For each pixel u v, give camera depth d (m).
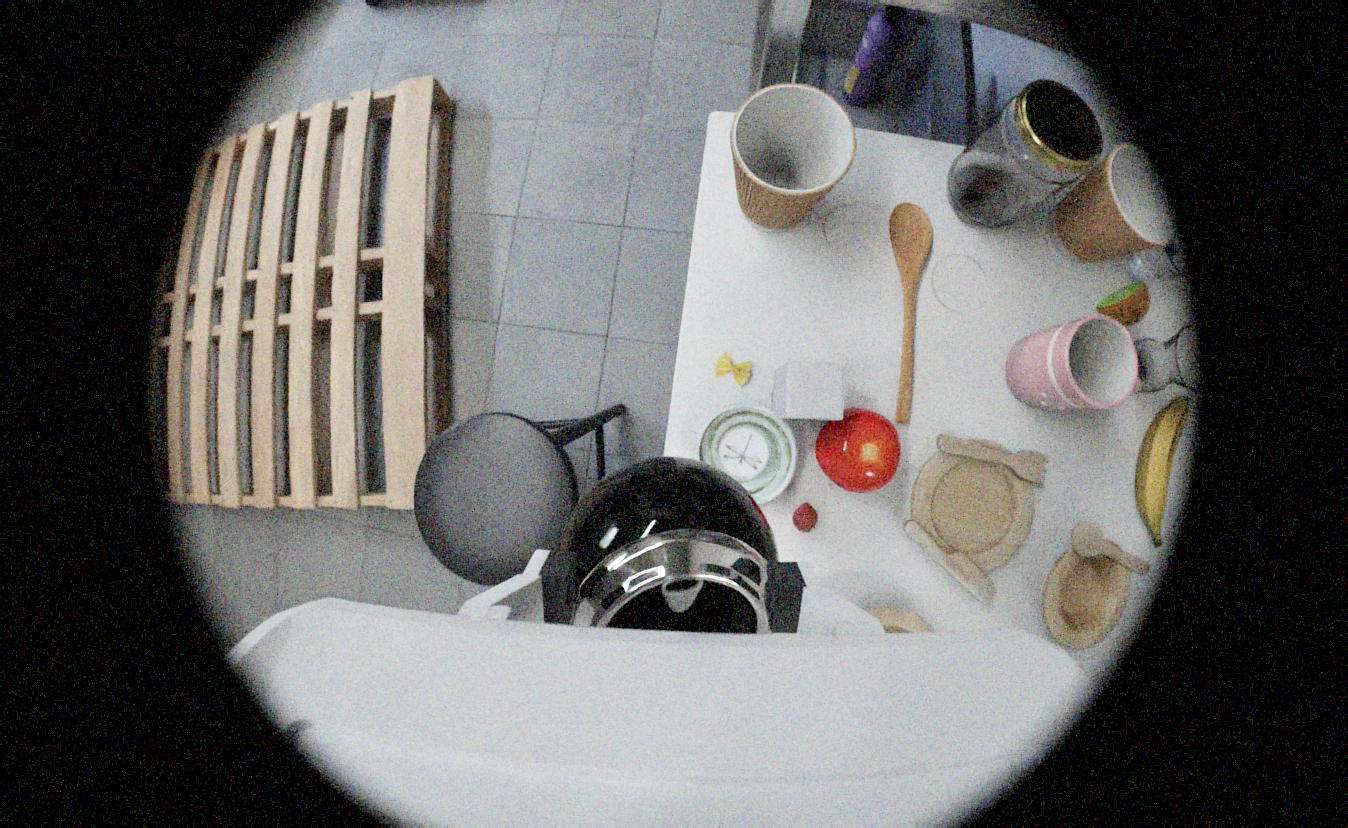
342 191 1.175
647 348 1.214
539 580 0.140
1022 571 0.423
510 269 1.253
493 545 0.746
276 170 1.197
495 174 1.280
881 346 0.450
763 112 0.387
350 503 1.098
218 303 1.306
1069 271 0.446
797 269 0.461
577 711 0.084
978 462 0.430
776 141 0.429
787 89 0.365
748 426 0.442
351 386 1.123
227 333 1.161
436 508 0.756
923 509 0.423
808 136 0.409
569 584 0.144
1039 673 0.090
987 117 0.995
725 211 0.470
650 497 0.170
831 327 0.455
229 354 1.155
